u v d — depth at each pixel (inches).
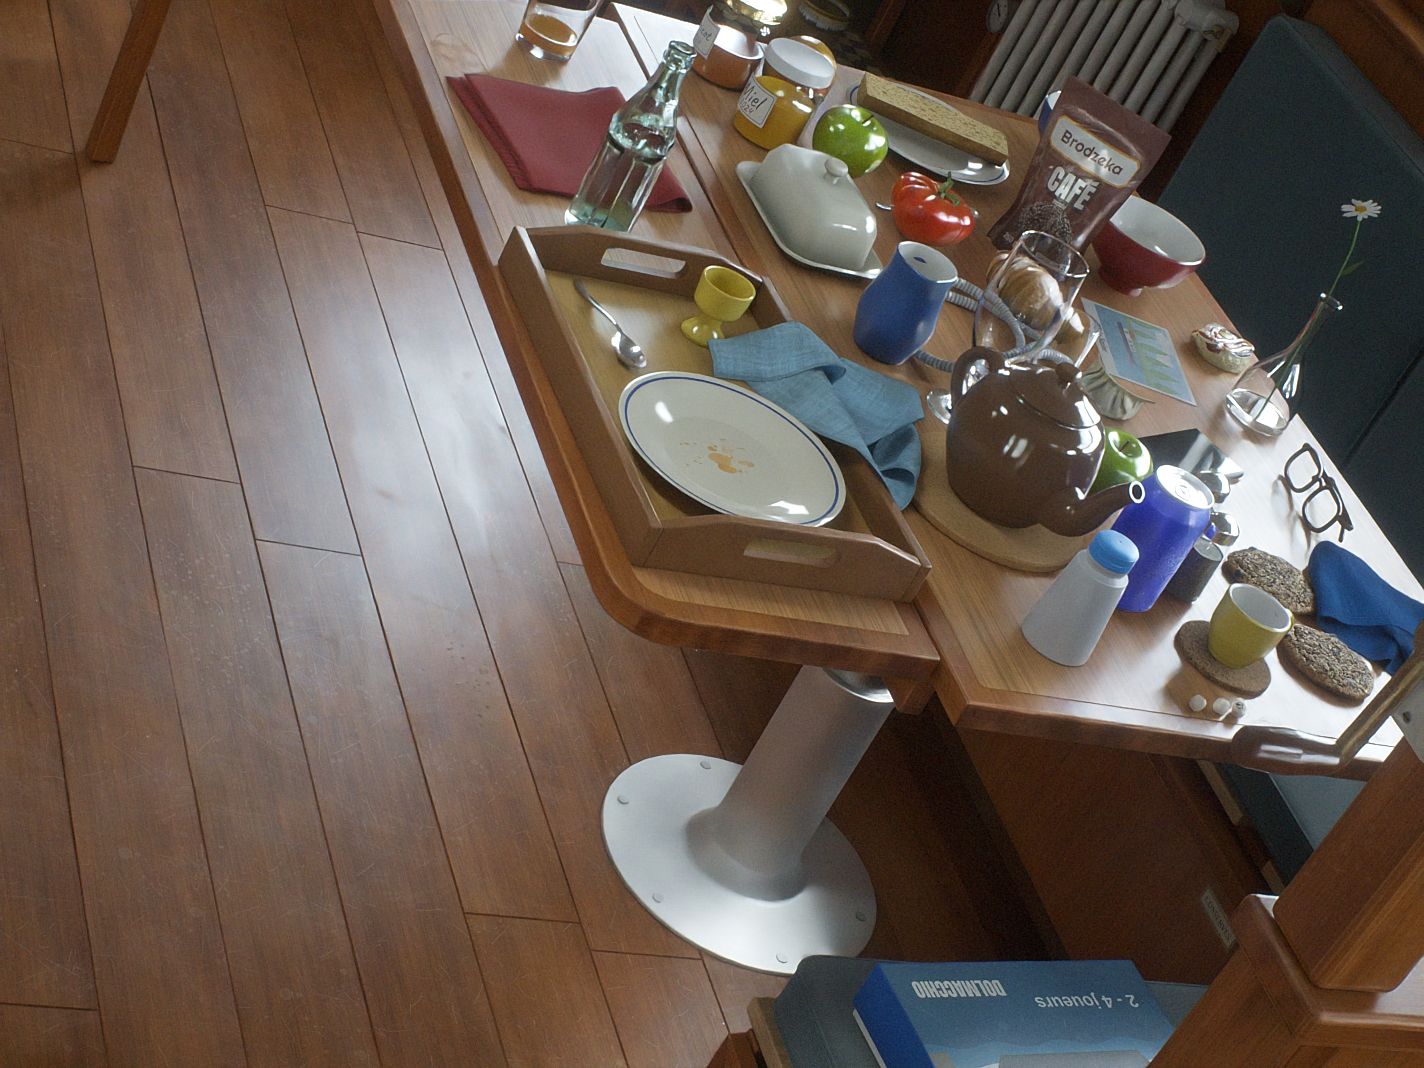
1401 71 135.86
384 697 114.44
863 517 84.15
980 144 110.41
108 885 98.45
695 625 76.21
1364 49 138.68
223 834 103.34
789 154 99.31
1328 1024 48.86
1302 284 134.76
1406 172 129.75
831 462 84.54
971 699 79.17
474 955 104.10
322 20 164.61
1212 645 86.97
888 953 115.46
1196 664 86.41
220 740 107.62
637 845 113.40
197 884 100.54
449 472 130.52
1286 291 135.79
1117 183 103.71
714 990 108.63
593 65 103.90
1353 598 93.83
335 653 115.37
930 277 94.37
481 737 115.14
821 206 96.89
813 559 79.70
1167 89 149.53
